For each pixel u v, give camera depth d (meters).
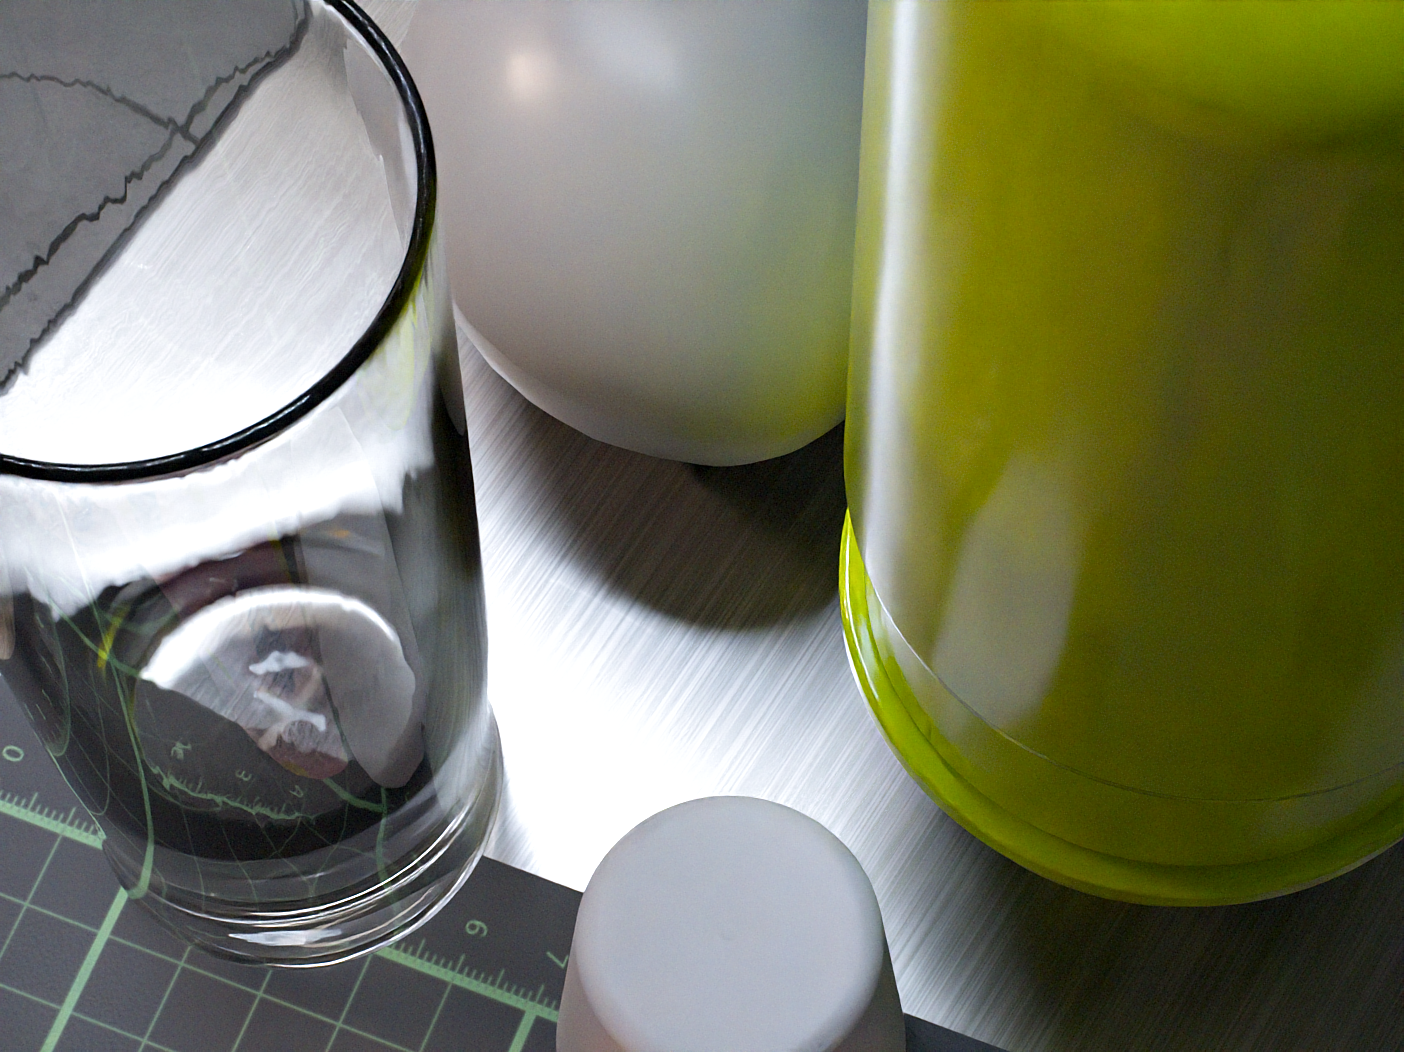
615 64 0.396
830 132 0.399
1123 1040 0.413
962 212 0.273
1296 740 0.332
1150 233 0.254
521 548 0.440
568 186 0.396
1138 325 0.266
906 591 0.344
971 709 0.350
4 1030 0.412
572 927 0.416
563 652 0.434
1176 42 0.235
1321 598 0.301
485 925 0.416
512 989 0.413
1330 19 0.231
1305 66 0.233
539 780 0.428
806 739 0.429
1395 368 0.262
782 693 0.432
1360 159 0.236
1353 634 0.309
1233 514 0.287
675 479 0.444
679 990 0.371
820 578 0.438
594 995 0.372
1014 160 0.259
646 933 0.374
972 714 0.360
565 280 0.399
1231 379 0.267
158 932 0.417
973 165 0.266
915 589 0.341
